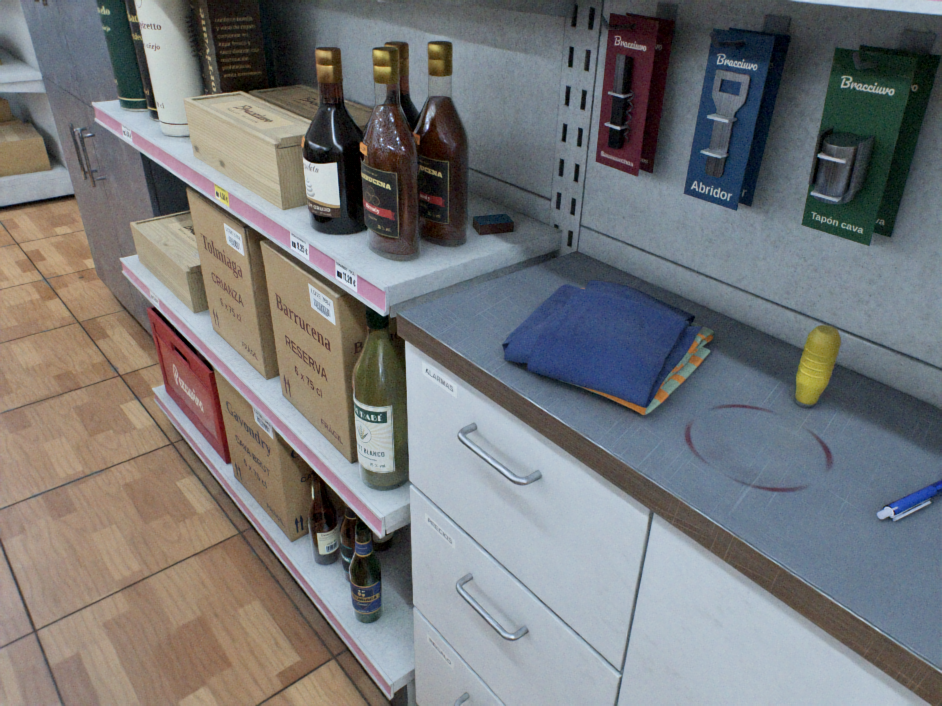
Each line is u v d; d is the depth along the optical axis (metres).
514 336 0.832
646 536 0.709
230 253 1.365
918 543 0.605
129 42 1.591
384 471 1.149
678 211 0.945
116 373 2.430
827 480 0.668
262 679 1.492
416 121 1.010
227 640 1.568
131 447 2.107
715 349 0.862
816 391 0.746
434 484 1.012
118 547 1.785
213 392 1.720
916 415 0.758
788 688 0.628
